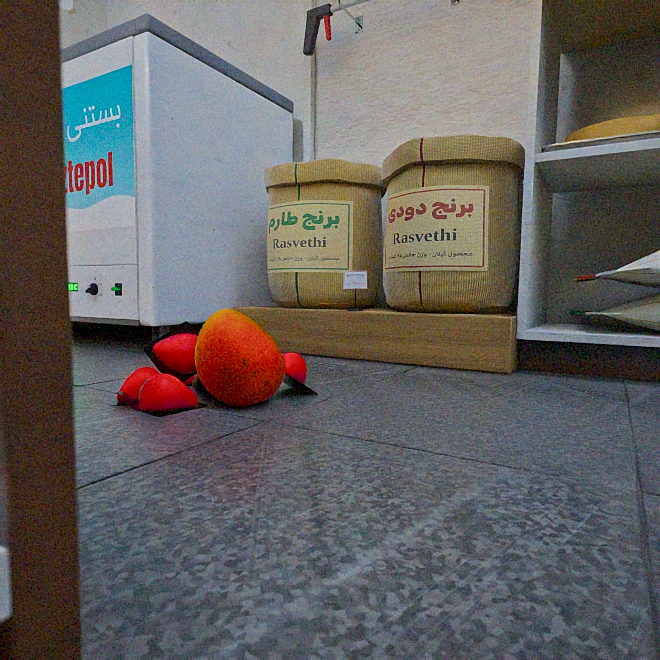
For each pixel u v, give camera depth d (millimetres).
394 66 1515
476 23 1381
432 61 1453
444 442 531
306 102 1652
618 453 502
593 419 640
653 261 860
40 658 126
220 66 1374
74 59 1313
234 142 1442
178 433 550
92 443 510
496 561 295
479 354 1019
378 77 1545
